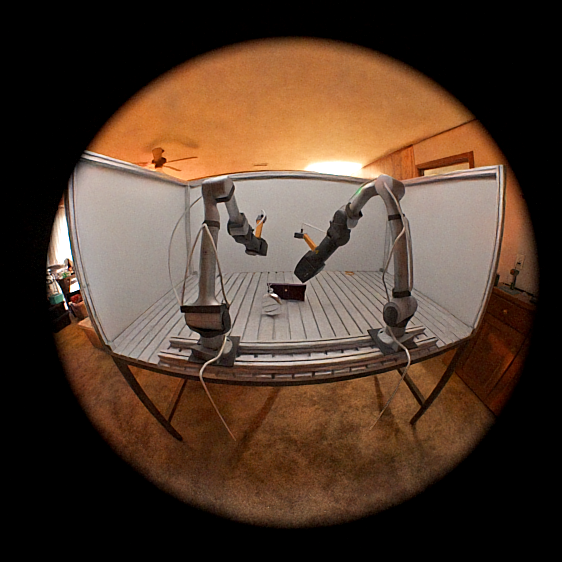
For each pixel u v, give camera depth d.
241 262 1.285
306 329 0.643
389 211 0.431
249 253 0.890
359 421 0.872
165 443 0.589
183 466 0.494
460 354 0.536
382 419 0.849
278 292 0.861
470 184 0.452
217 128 1.603
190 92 0.789
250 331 0.625
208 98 0.948
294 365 0.435
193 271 1.253
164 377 1.108
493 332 0.677
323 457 0.656
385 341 0.479
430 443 0.567
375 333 0.540
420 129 1.233
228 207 0.553
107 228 0.418
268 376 0.430
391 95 0.842
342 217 0.594
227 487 0.447
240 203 1.149
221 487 0.440
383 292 0.959
